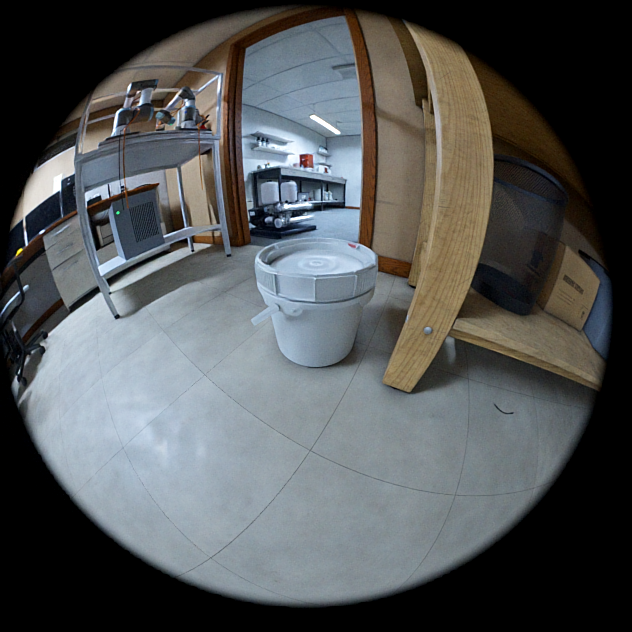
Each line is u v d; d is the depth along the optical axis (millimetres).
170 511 110
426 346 261
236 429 289
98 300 758
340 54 553
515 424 179
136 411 271
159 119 447
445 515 96
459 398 300
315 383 384
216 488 182
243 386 375
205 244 1583
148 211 626
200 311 625
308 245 464
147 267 1191
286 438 280
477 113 56
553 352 107
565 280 123
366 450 251
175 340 492
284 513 158
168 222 1788
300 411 328
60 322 521
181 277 919
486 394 284
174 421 279
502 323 193
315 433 288
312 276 270
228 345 483
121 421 234
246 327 549
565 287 128
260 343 491
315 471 226
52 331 423
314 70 924
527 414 176
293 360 430
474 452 182
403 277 832
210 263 1076
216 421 298
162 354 438
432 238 187
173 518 99
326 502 176
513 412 205
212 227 993
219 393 355
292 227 1699
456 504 105
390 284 769
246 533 116
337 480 209
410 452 231
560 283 140
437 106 86
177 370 397
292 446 266
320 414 321
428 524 94
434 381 354
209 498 161
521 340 154
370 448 253
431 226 212
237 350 468
